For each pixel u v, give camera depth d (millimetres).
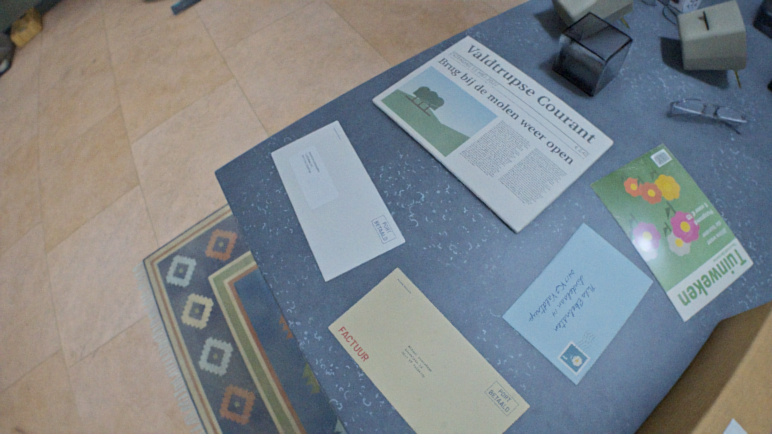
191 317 1339
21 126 2032
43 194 1736
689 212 448
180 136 1695
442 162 526
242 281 1363
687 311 403
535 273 456
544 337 425
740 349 298
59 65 2213
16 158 1912
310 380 1198
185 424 1197
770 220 423
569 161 497
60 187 1727
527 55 588
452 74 582
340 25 1818
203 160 1614
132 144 1737
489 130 533
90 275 1487
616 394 387
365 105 592
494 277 463
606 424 377
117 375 1298
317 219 526
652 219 454
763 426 253
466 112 550
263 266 514
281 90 1699
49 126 1953
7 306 1507
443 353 436
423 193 519
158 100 1827
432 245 490
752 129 478
